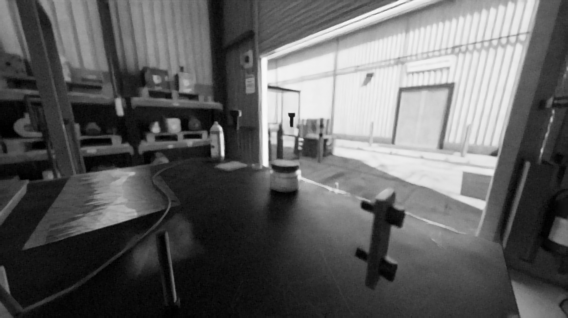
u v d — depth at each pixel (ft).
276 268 0.936
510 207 4.197
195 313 0.718
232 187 1.996
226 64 13.703
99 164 9.774
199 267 0.936
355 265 0.963
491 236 4.484
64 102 6.089
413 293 0.813
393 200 0.389
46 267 0.923
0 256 0.990
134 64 10.520
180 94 11.067
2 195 1.685
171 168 2.681
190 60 12.416
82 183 2.040
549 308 3.558
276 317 0.708
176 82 10.970
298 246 1.098
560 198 3.882
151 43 10.830
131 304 0.748
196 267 0.936
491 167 14.070
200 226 1.283
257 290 0.816
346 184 10.047
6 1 7.449
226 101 14.558
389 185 9.987
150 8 10.646
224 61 13.948
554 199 3.736
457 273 0.921
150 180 2.164
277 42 9.176
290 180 1.834
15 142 6.683
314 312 0.728
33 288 0.811
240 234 1.202
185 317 0.703
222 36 13.588
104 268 0.922
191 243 1.111
